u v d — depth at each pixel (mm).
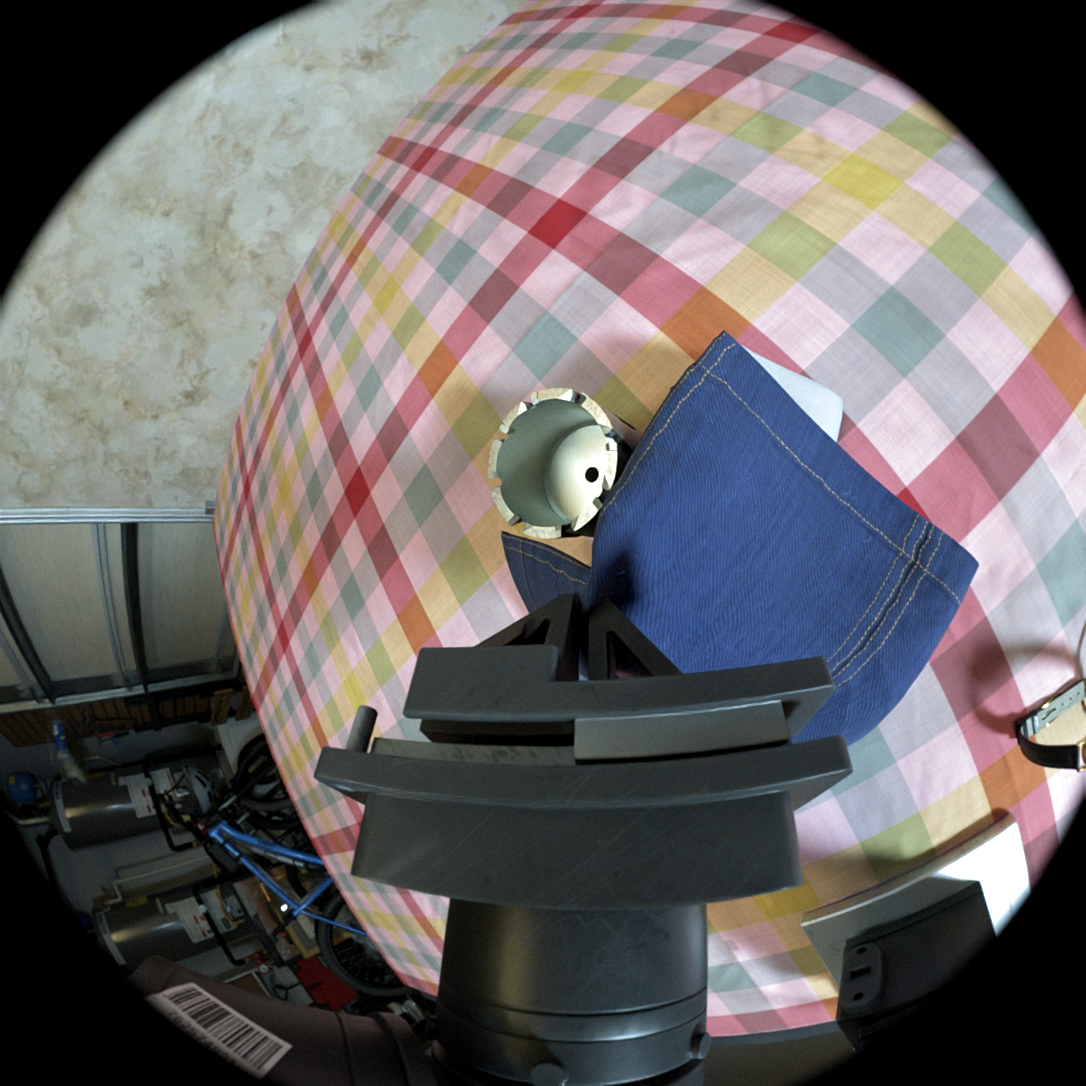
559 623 108
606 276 241
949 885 105
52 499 495
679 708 69
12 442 340
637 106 208
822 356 171
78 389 412
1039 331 87
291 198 443
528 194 275
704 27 150
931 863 121
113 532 815
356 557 415
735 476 149
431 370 341
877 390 156
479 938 51
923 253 123
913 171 108
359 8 191
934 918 98
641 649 108
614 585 126
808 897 167
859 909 137
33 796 964
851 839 158
